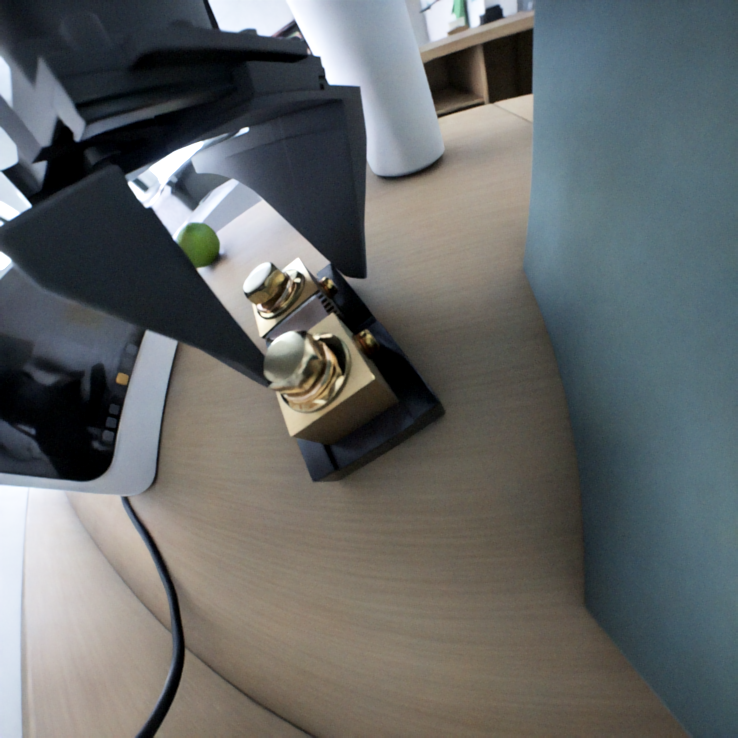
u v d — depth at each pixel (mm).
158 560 109
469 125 163
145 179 2086
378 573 69
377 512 79
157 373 180
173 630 72
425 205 134
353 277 121
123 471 126
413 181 152
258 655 67
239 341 58
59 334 112
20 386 83
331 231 104
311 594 73
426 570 64
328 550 79
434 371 91
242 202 760
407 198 145
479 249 104
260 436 116
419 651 51
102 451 117
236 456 118
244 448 117
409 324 105
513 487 64
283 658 63
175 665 54
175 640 67
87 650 54
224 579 90
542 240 63
